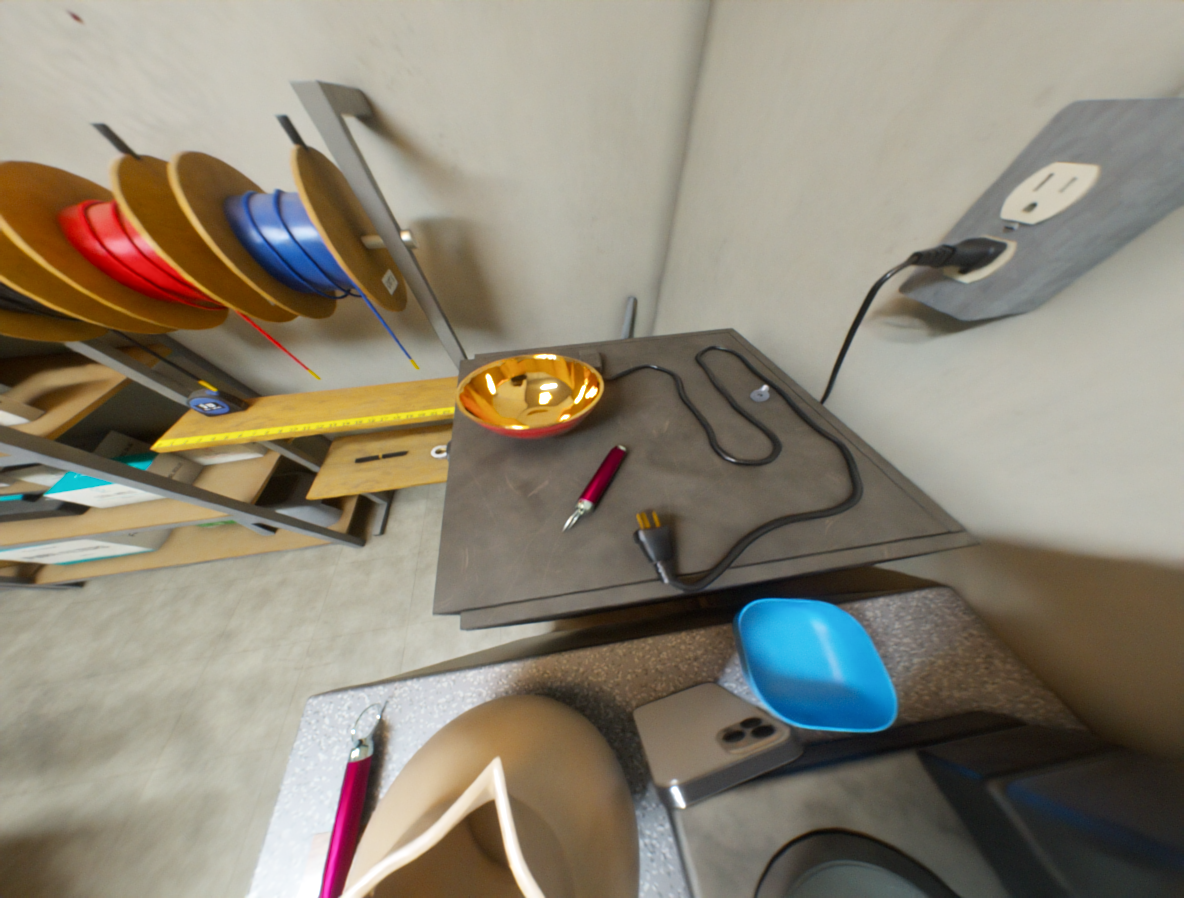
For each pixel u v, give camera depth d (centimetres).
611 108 51.7
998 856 16.6
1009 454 24.6
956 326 25.9
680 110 53.2
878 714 22.0
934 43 23.5
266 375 88.4
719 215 52.1
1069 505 22.2
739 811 18.9
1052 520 23.1
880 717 21.7
